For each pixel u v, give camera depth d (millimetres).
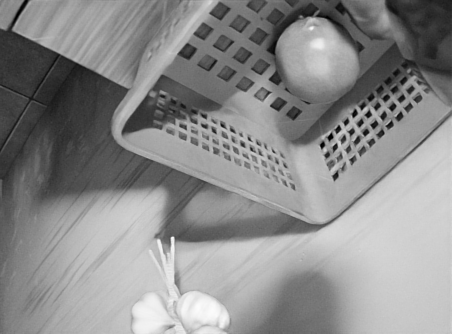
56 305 828
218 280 540
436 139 398
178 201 643
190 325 431
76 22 322
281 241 491
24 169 1221
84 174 903
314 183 447
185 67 374
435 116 380
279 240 493
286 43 343
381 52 415
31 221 1054
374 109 418
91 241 796
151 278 635
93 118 960
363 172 417
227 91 402
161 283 616
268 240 504
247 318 492
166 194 670
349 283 419
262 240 510
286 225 493
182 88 382
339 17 377
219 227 567
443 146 392
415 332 362
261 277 495
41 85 1189
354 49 347
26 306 935
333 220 452
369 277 406
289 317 454
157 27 345
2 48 1079
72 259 831
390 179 420
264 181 402
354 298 411
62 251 874
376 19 302
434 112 380
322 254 449
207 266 561
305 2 359
